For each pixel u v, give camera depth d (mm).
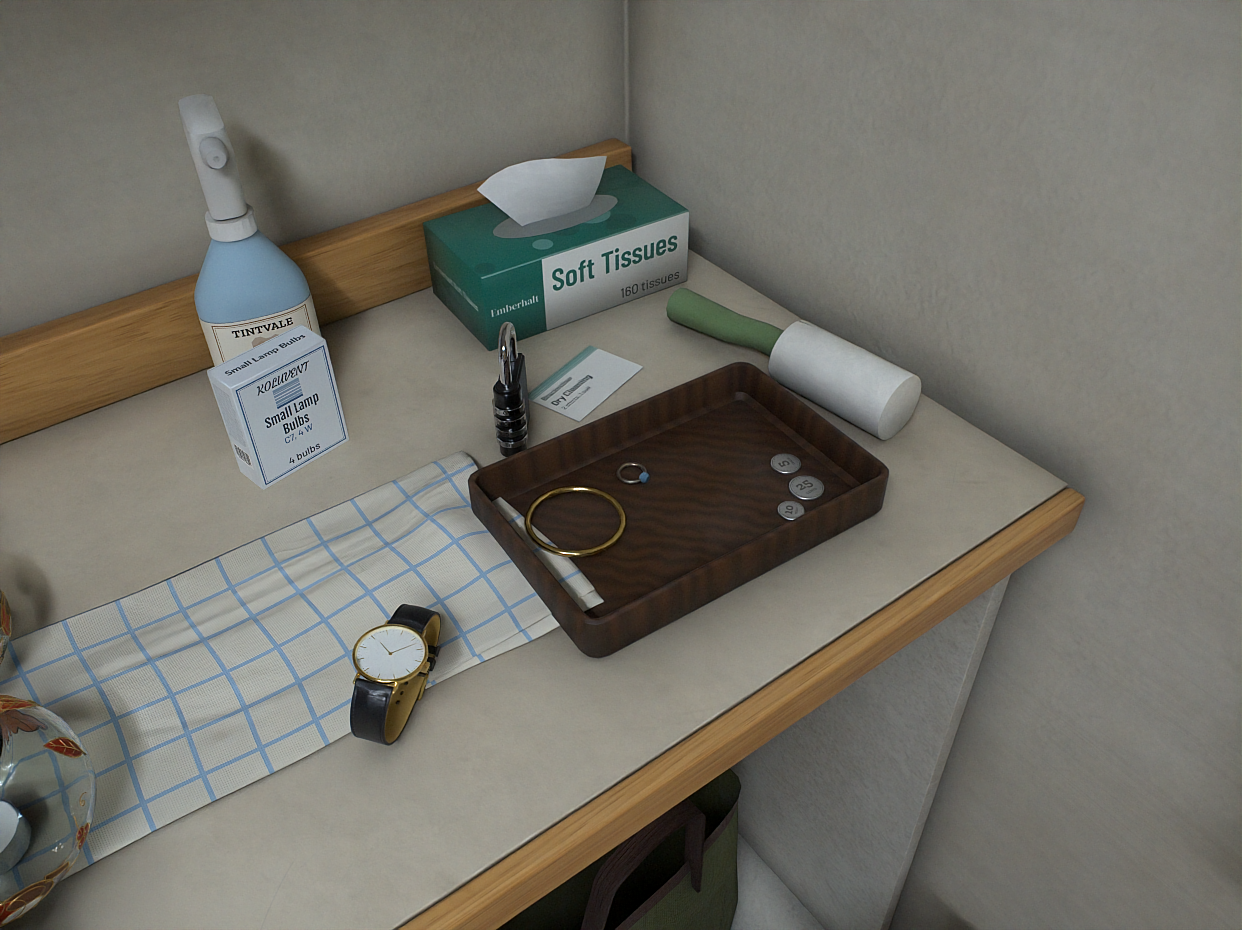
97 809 546
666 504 709
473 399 810
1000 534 689
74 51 696
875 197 785
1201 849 784
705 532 688
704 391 775
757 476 729
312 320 772
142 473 751
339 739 579
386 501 717
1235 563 662
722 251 967
